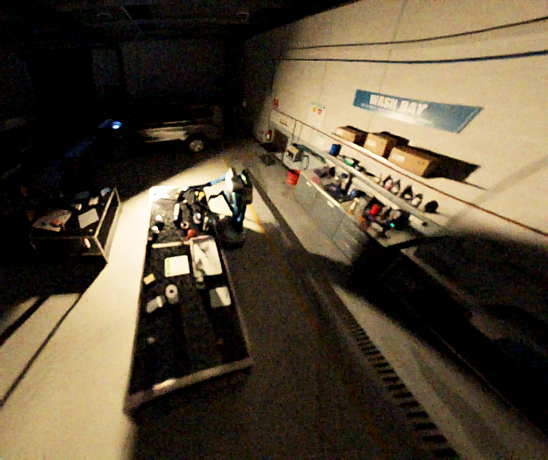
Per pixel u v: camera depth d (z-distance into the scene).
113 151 5.440
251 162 5.273
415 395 1.402
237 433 1.225
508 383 1.458
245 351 1.149
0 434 1.320
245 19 5.559
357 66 2.569
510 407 1.465
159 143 5.510
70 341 1.606
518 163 1.334
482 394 1.473
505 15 1.341
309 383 1.374
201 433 1.225
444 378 1.484
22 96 7.999
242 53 7.455
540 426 1.366
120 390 1.361
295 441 1.220
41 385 1.421
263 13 4.702
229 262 2.494
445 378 1.485
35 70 8.154
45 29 4.815
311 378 1.392
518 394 1.434
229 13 4.824
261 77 6.012
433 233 1.721
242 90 7.815
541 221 1.322
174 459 1.179
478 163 1.451
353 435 1.258
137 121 5.228
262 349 1.527
